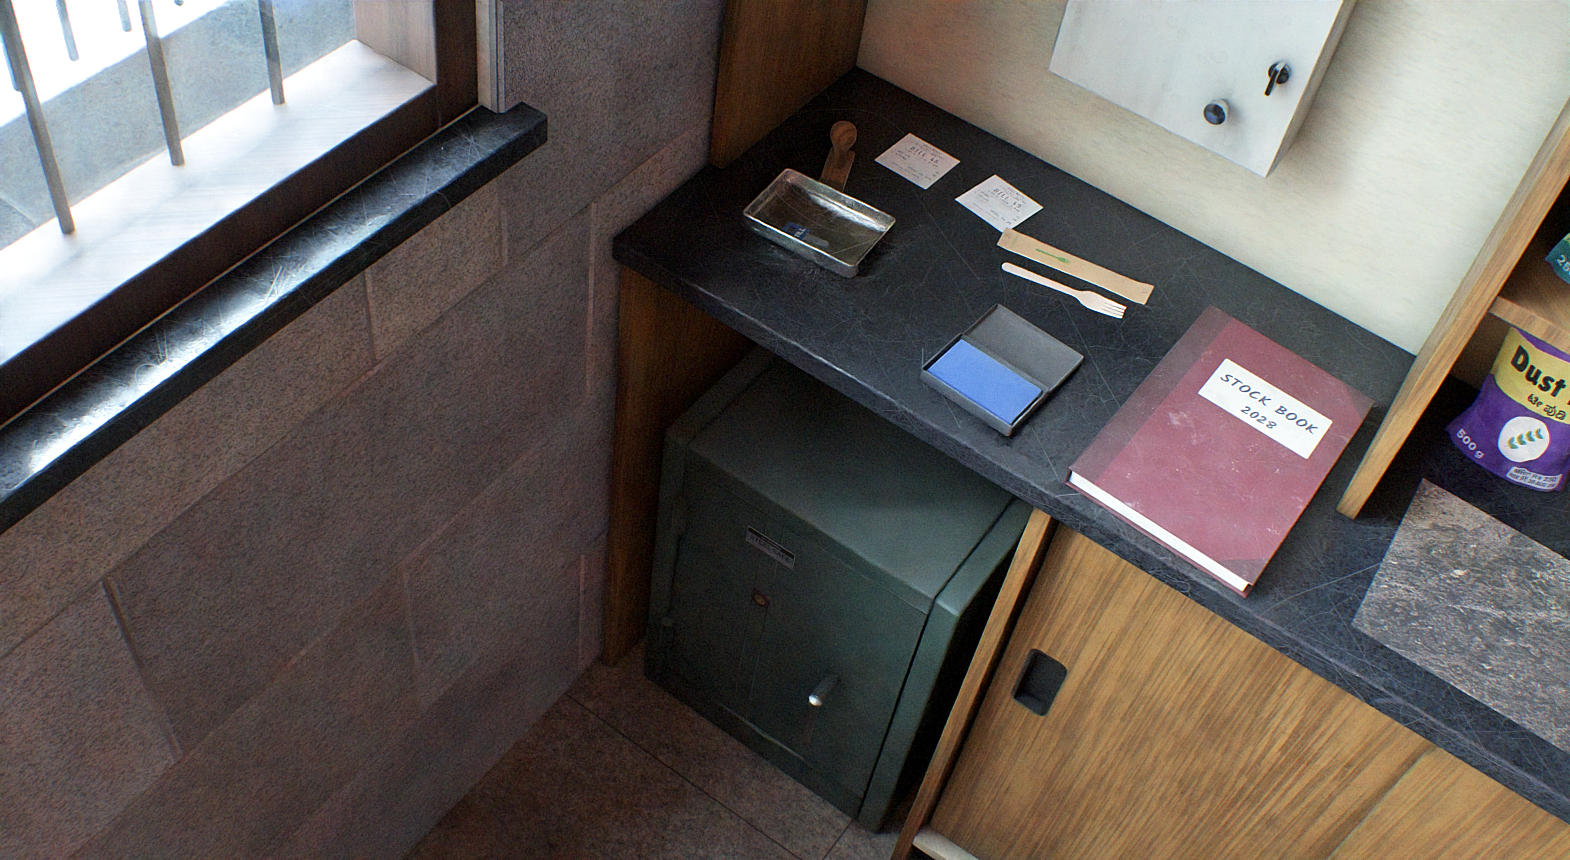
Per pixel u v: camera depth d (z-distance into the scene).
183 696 1.313
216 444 1.174
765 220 1.588
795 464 1.765
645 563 2.079
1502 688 1.289
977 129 1.750
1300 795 1.490
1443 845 1.375
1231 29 1.395
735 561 1.856
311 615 1.437
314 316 1.200
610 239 1.570
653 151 1.550
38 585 1.070
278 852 1.631
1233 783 1.543
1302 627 1.313
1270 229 1.597
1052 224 1.648
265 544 1.306
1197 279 1.616
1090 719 1.623
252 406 1.189
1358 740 1.394
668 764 2.099
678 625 2.039
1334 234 1.552
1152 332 1.550
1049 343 1.515
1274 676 1.412
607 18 1.343
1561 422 1.385
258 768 1.497
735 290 1.516
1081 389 1.480
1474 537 1.407
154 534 1.162
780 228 1.582
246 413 1.187
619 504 1.897
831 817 2.073
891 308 1.526
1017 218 1.648
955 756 1.854
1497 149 1.387
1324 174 1.518
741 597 1.898
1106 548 1.383
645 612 2.187
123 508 1.112
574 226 1.490
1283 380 1.493
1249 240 1.621
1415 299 1.538
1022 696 1.683
